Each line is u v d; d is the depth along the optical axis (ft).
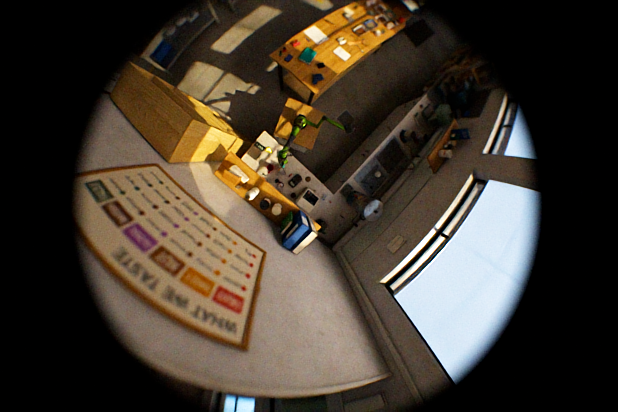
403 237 4.045
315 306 2.389
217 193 2.995
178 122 1.946
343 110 7.528
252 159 5.203
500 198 2.000
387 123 6.756
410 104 5.802
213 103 6.425
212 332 0.909
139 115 1.671
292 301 2.115
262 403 2.406
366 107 7.569
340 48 3.944
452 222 3.268
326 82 4.471
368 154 6.112
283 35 5.450
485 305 1.298
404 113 5.744
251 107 6.881
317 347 1.551
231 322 1.134
